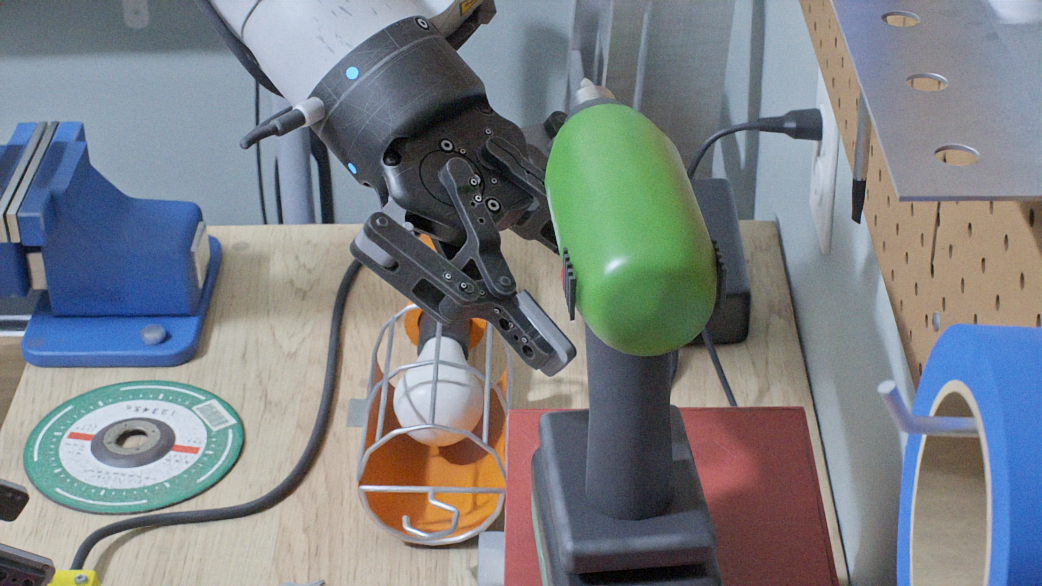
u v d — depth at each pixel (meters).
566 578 0.808
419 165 0.839
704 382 1.295
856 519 1.102
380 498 1.161
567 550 0.794
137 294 1.344
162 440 1.239
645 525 0.802
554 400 1.282
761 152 1.590
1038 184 0.539
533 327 0.823
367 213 2.302
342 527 1.170
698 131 1.572
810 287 1.298
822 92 1.190
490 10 0.908
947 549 0.510
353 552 1.149
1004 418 0.429
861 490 1.084
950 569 0.508
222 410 1.275
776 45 1.471
